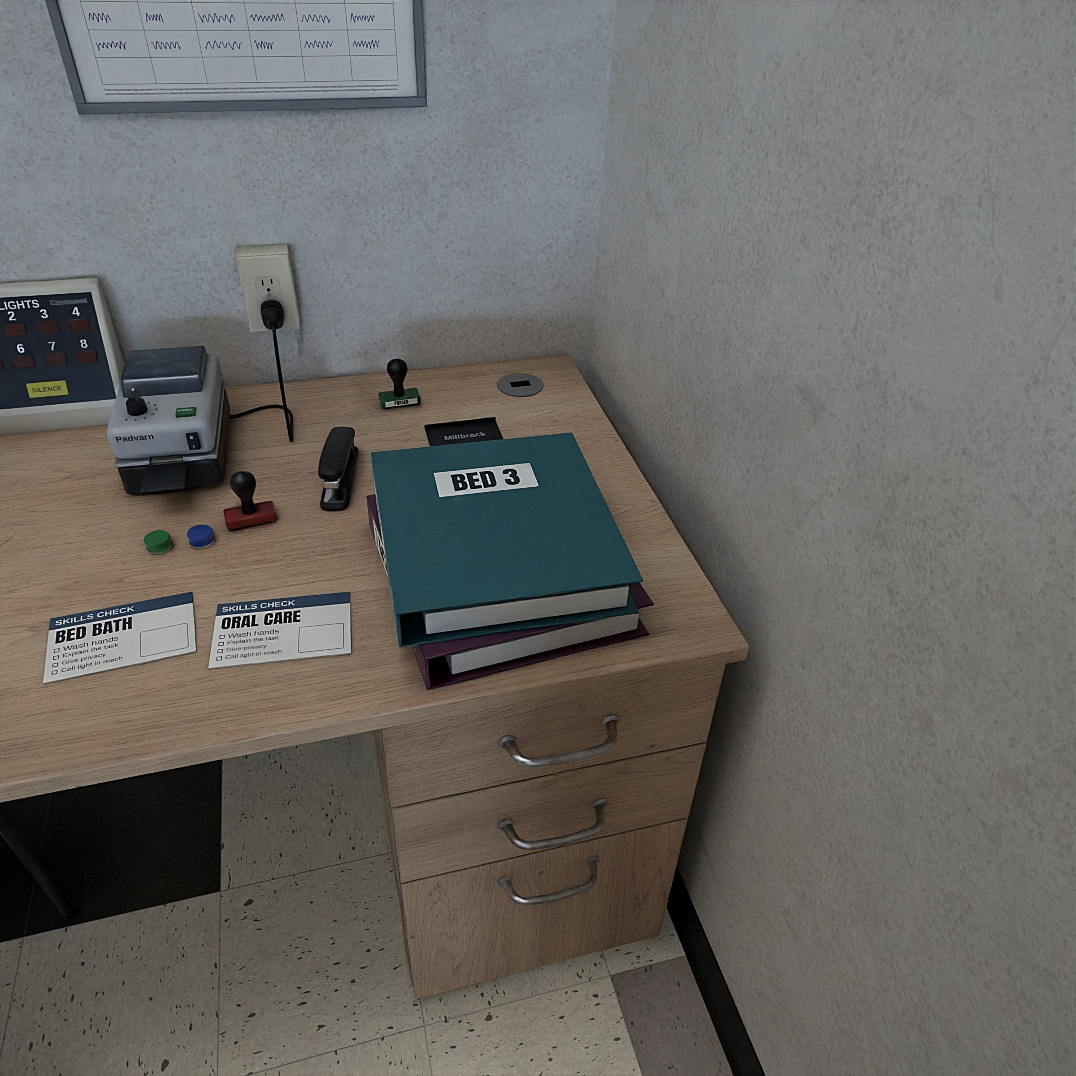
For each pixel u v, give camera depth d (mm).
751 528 1042
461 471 1071
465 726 987
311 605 1023
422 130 1250
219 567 1072
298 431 1311
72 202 1194
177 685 928
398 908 1517
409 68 1195
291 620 1003
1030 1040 710
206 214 1246
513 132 1284
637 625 1014
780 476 958
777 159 877
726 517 1103
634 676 978
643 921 1414
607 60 1258
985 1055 767
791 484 938
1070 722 620
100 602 1019
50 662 944
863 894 919
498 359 1510
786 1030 1156
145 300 1297
